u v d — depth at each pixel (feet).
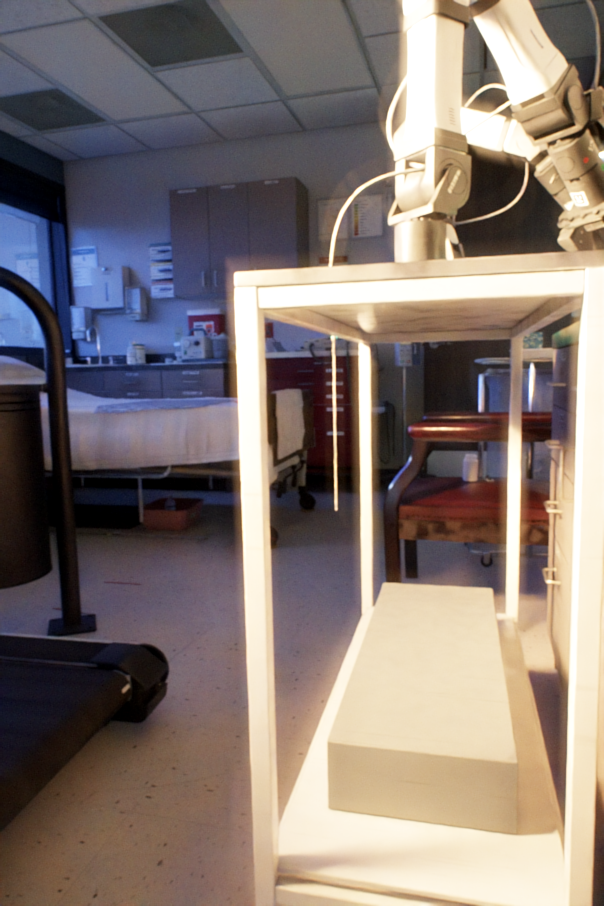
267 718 2.480
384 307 3.128
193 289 15.486
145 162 16.572
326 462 14.328
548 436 6.159
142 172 16.626
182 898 3.352
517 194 13.770
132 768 4.477
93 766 4.510
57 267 17.426
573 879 2.276
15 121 14.477
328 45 11.412
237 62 11.936
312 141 15.388
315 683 5.647
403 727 2.976
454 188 2.532
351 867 2.580
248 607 2.443
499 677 3.439
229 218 15.038
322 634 6.705
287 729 4.925
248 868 3.546
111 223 17.028
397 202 2.699
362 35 11.117
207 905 3.304
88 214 17.174
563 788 4.162
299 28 10.833
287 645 6.452
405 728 2.968
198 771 4.426
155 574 8.872
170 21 10.567
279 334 16.173
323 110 14.201
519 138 4.006
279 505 13.363
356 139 15.113
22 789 3.505
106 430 10.375
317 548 10.009
